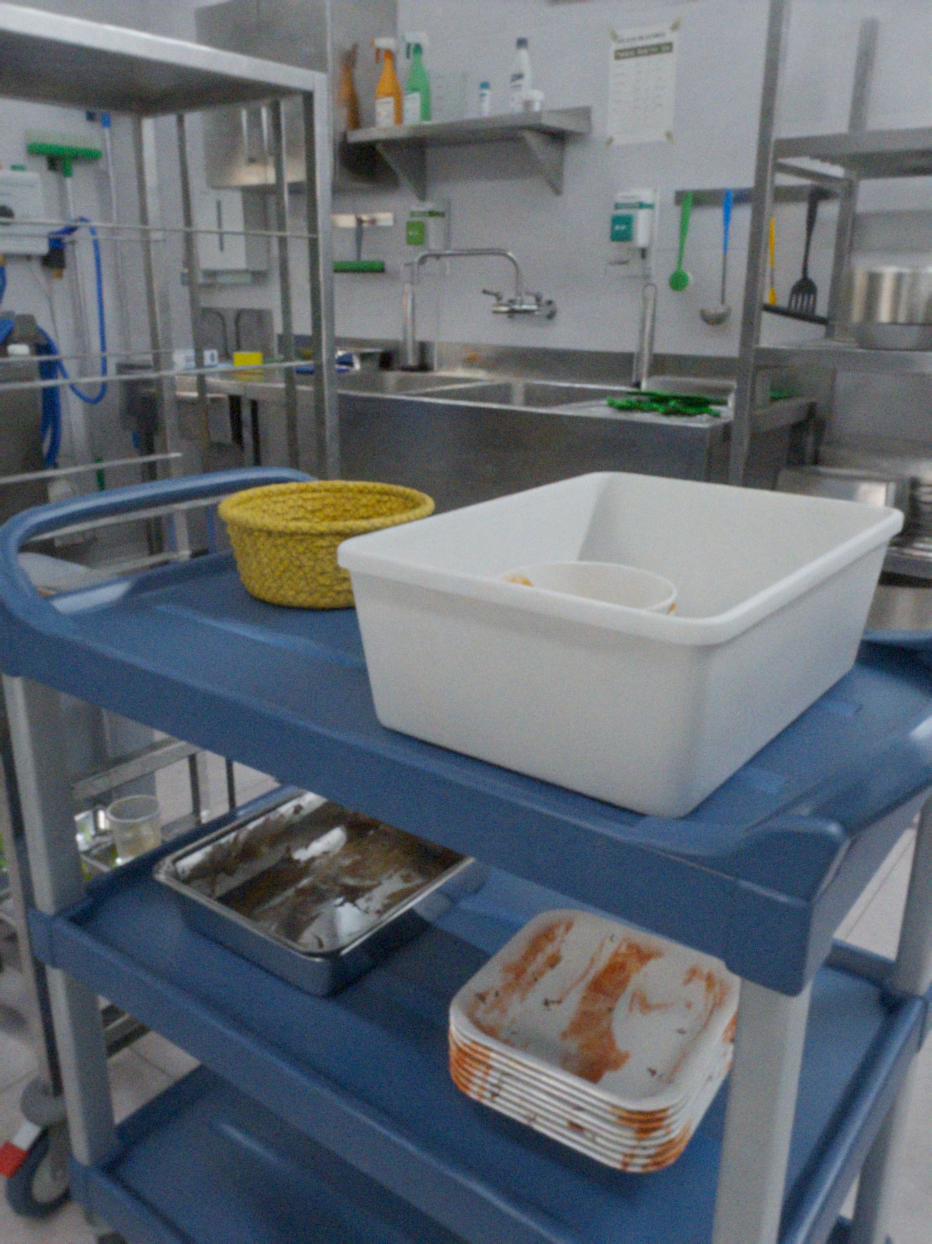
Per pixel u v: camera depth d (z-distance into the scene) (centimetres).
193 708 81.6
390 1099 86.7
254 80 124.1
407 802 69.4
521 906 113.6
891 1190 106.1
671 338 306.7
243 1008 97.4
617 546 103.2
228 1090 132.7
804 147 212.0
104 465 158.3
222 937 105.2
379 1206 116.3
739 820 65.1
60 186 392.3
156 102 149.3
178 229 120.3
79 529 118.1
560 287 324.5
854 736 77.3
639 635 59.5
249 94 138.3
